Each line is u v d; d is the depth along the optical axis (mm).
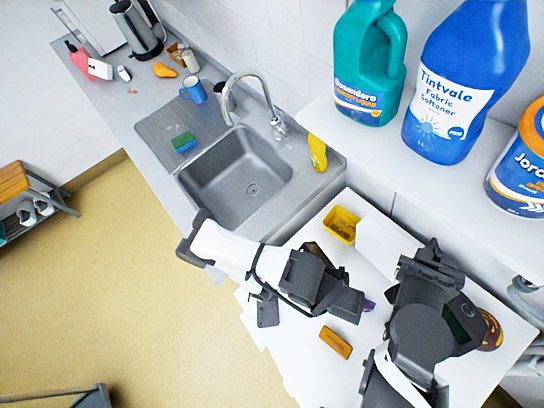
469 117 380
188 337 1702
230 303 1745
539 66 407
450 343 311
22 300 2090
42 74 1999
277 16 772
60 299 2028
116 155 2591
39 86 2024
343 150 531
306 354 770
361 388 371
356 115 536
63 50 1853
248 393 1497
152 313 1827
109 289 1984
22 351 1898
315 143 866
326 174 980
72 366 1778
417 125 445
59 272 2145
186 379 1595
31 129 2132
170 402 1561
